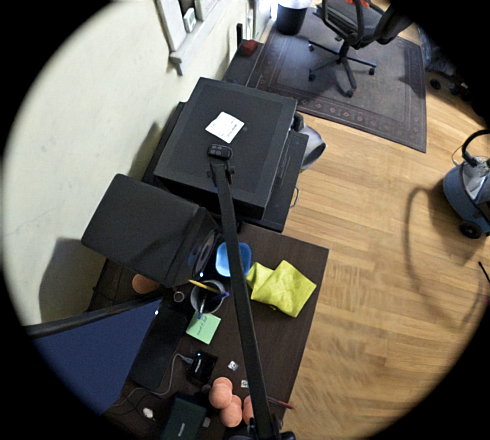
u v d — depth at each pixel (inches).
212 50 41.36
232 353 24.11
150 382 22.54
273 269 26.40
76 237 22.95
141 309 18.03
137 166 30.75
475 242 56.97
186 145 25.08
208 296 25.41
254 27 60.58
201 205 30.58
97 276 28.46
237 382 23.34
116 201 17.10
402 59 72.86
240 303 9.12
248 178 24.24
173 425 20.37
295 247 27.06
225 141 25.27
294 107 26.57
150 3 21.03
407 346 50.37
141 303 17.65
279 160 24.95
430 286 53.99
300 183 60.21
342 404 47.12
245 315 8.91
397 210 58.83
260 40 72.66
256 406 7.47
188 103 26.50
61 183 19.12
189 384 23.17
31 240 17.19
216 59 44.77
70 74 16.03
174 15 25.08
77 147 19.73
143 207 17.02
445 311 52.38
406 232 57.40
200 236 18.22
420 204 59.39
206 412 20.99
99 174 23.89
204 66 40.61
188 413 20.78
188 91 38.09
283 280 24.53
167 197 17.25
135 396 22.58
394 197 59.72
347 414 46.45
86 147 20.84
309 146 47.01
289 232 56.96
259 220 30.21
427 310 52.52
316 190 59.78
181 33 28.24
